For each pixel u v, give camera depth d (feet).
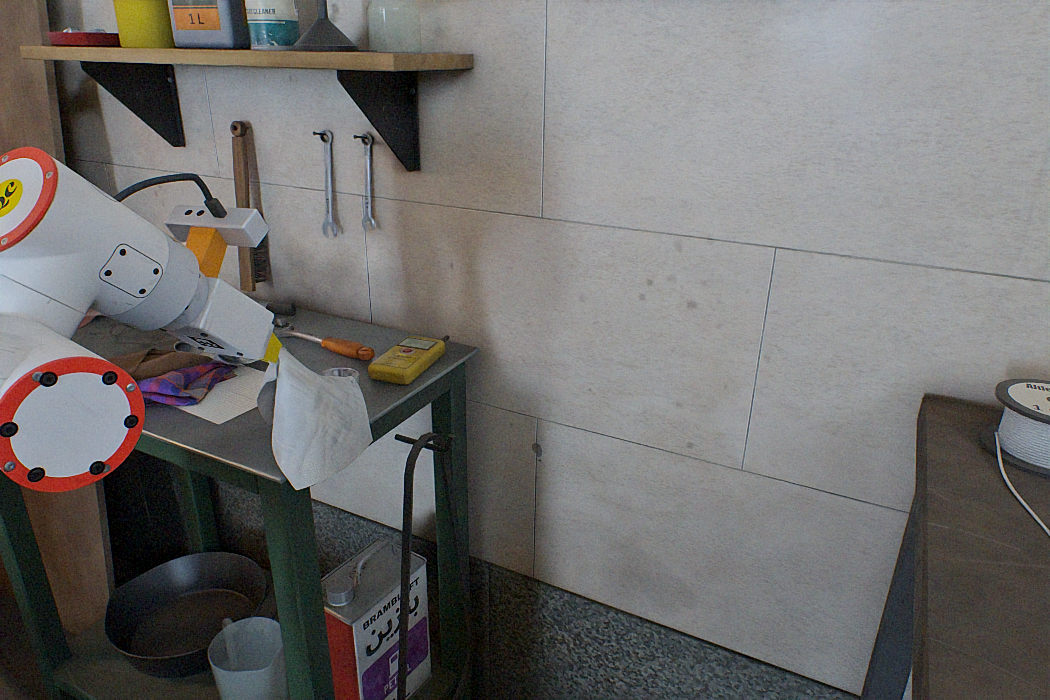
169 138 3.899
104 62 3.511
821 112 2.478
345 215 3.614
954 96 2.289
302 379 2.420
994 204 2.338
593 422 3.351
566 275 3.152
